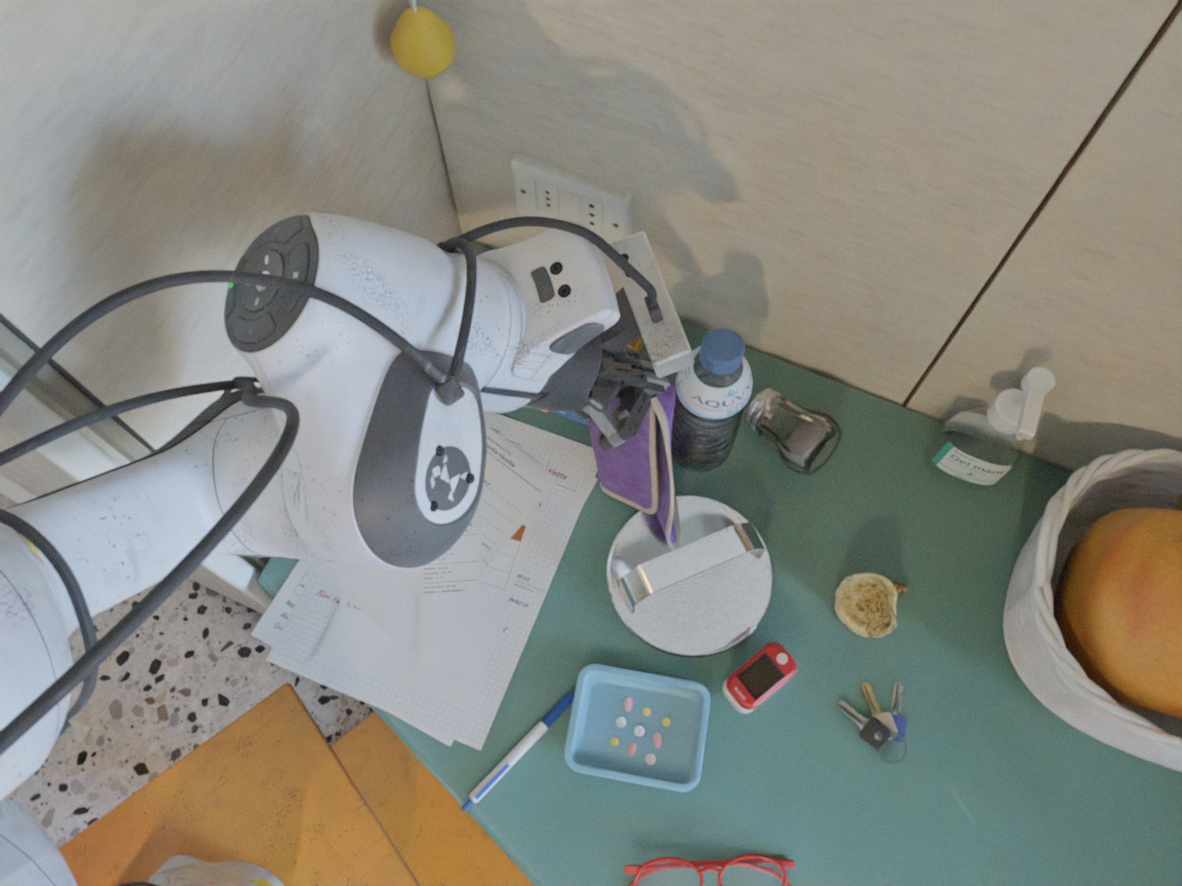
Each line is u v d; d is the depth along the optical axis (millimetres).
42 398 566
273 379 440
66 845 879
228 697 1498
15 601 317
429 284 469
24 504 421
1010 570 861
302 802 893
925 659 830
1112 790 786
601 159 798
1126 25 503
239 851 876
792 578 860
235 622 1545
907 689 820
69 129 479
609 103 733
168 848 878
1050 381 730
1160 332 692
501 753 803
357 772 1439
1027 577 765
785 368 944
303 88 652
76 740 1474
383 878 866
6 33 425
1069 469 904
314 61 652
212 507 498
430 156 876
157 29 508
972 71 569
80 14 458
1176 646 660
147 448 651
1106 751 798
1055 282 695
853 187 699
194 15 529
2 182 454
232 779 901
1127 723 689
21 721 270
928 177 659
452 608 846
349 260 434
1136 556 693
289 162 671
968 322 778
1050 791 786
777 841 773
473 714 814
